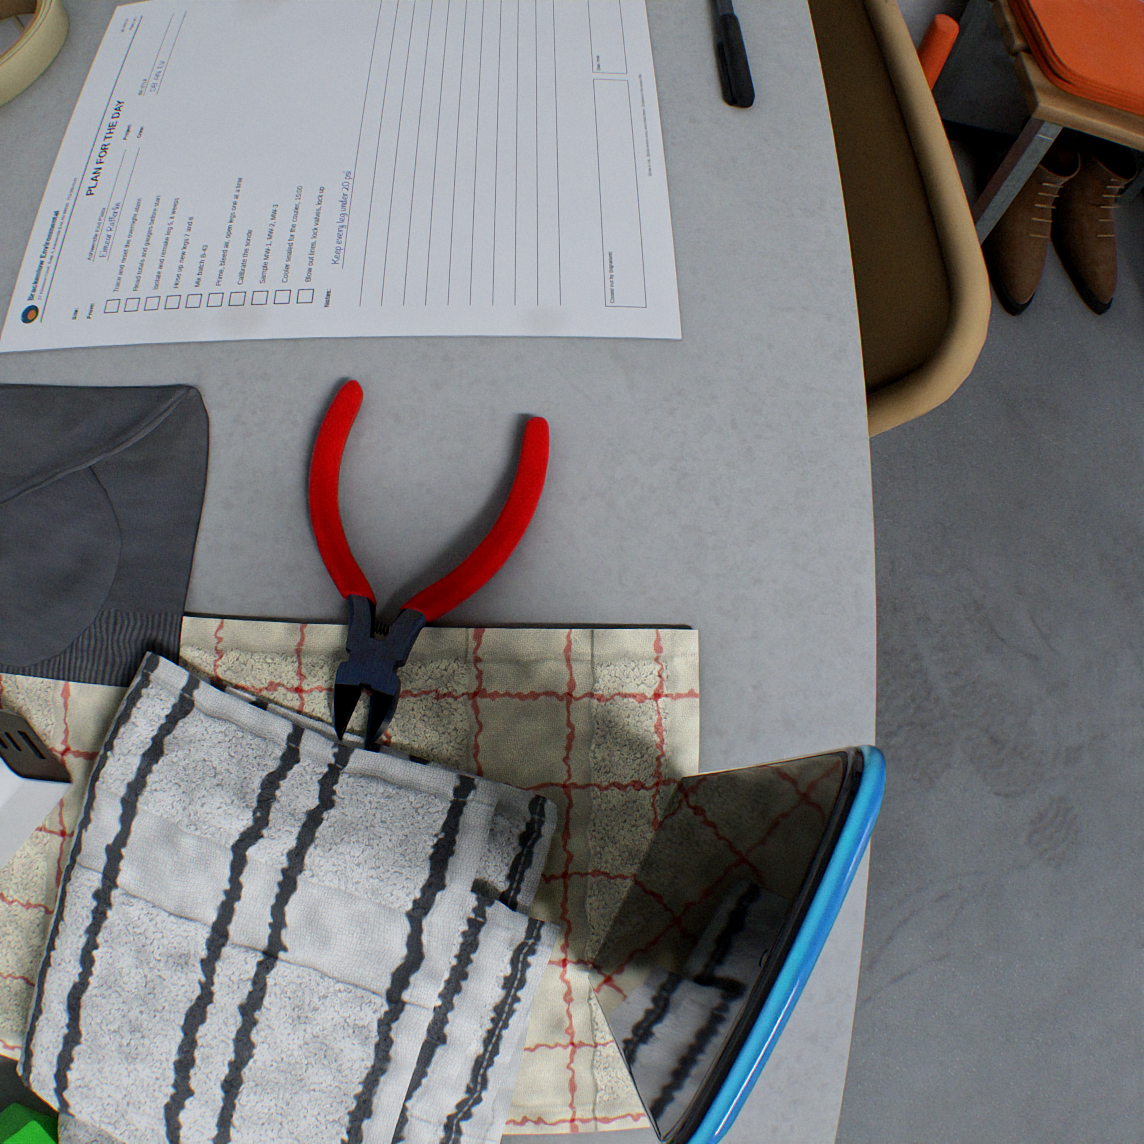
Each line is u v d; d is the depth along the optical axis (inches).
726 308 13.43
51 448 12.39
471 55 15.05
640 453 12.69
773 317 13.40
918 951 38.31
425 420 12.83
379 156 14.29
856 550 12.26
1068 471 46.38
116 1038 8.84
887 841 40.21
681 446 12.72
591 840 10.90
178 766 10.24
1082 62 32.87
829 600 12.03
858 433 12.81
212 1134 8.50
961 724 41.98
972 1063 36.05
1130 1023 35.91
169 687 10.87
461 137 14.41
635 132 14.47
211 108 14.73
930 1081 35.89
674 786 11.11
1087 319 49.71
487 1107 9.03
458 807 10.51
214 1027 8.98
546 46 15.14
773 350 13.22
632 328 13.26
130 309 13.39
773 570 12.17
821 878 4.80
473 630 11.74
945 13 43.52
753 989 4.66
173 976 9.16
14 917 10.32
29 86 15.23
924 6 43.42
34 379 13.07
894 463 46.42
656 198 14.03
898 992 37.66
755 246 13.81
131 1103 8.55
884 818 40.59
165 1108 8.57
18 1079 9.63
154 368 13.10
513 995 9.53
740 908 5.77
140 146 14.49
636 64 15.01
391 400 12.92
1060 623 43.57
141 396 12.67
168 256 13.70
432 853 10.00
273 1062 8.87
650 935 8.04
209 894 9.51
